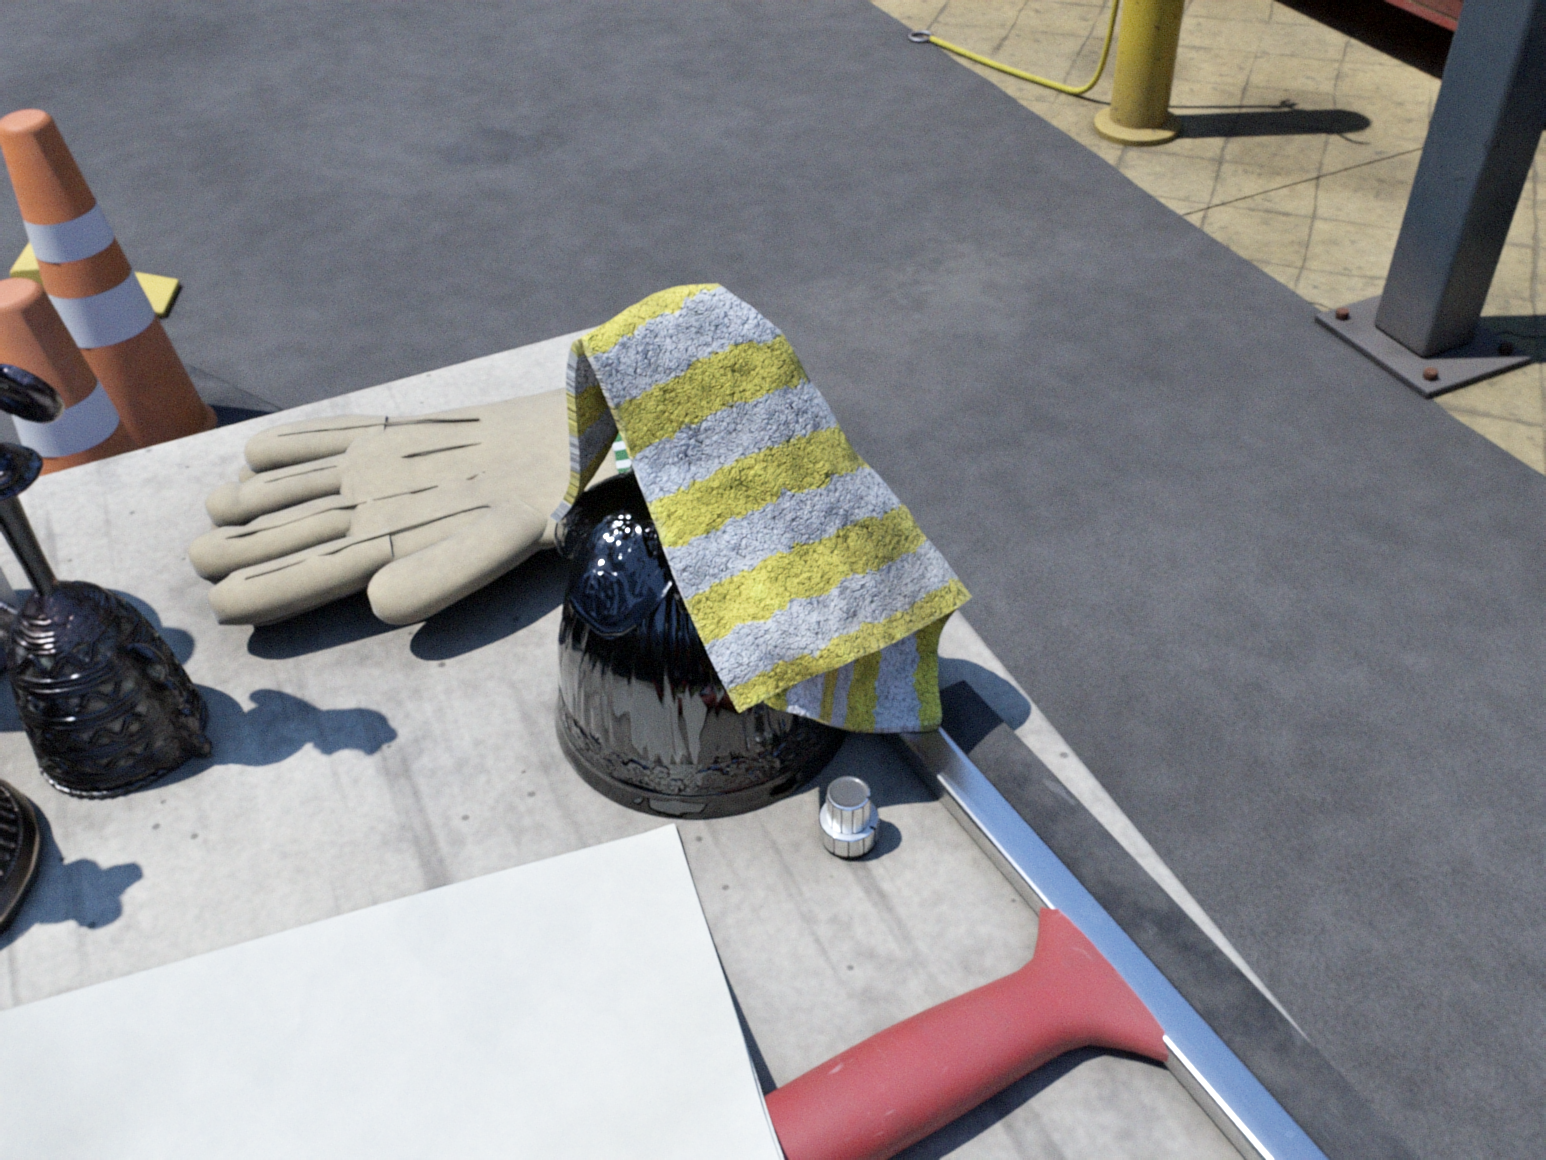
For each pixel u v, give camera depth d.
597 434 0.443
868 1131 0.375
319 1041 0.425
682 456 0.420
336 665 0.547
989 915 0.449
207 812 0.495
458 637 0.555
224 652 0.555
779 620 0.435
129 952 0.453
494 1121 0.403
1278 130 2.455
